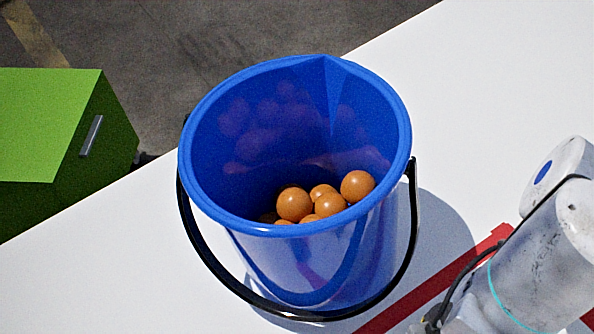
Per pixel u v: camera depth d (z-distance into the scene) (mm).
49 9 2644
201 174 803
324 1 2594
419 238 1009
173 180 1092
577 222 551
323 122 924
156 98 2346
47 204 1758
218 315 953
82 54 2490
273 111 895
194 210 1057
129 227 1045
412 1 2571
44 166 1703
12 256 1025
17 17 2622
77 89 1851
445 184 1063
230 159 887
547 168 670
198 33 2525
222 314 954
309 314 884
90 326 953
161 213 1057
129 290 983
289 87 873
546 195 610
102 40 2528
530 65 1200
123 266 1006
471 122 1132
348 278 847
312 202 946
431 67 1209
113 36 2538
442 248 998
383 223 812
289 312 888
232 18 2564
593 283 562
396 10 2546
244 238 765
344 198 959
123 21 2583
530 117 1132
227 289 976
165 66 2434
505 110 1143
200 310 959
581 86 1166
